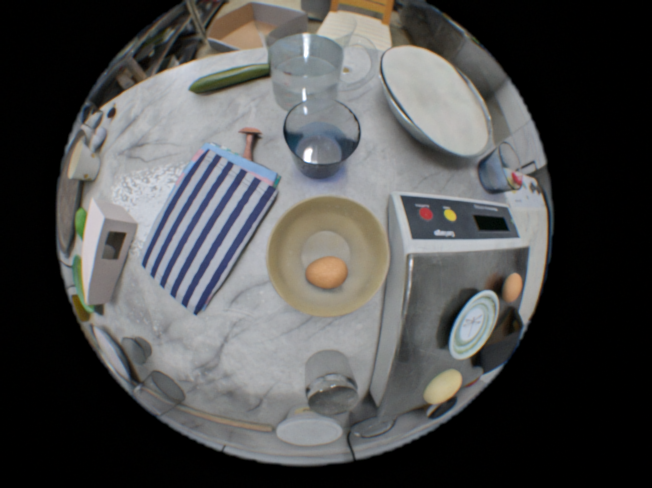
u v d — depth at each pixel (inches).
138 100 14.95
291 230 12.80
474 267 9.31
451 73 11.55
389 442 8.38
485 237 10.66
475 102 12.13
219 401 12.30
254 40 55.01
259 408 12.29
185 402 12.11
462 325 8.67
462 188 13.94
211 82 13.41
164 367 12.54
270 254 11.59
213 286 12.68
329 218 13.12
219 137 14.32
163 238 13.00
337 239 13.53
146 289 13.25
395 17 58.09
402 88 10.86
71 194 14.08
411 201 12.21
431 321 9.07
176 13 47.20
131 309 13.04
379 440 8.52
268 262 11.38
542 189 17.48
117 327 12.78
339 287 12.80
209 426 10.28
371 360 12.77
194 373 12.58
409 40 55.96
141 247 13.54
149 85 15.11
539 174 17.96
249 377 12.65
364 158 14.13
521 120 30.42
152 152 14.29
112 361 10.64
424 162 14.12
